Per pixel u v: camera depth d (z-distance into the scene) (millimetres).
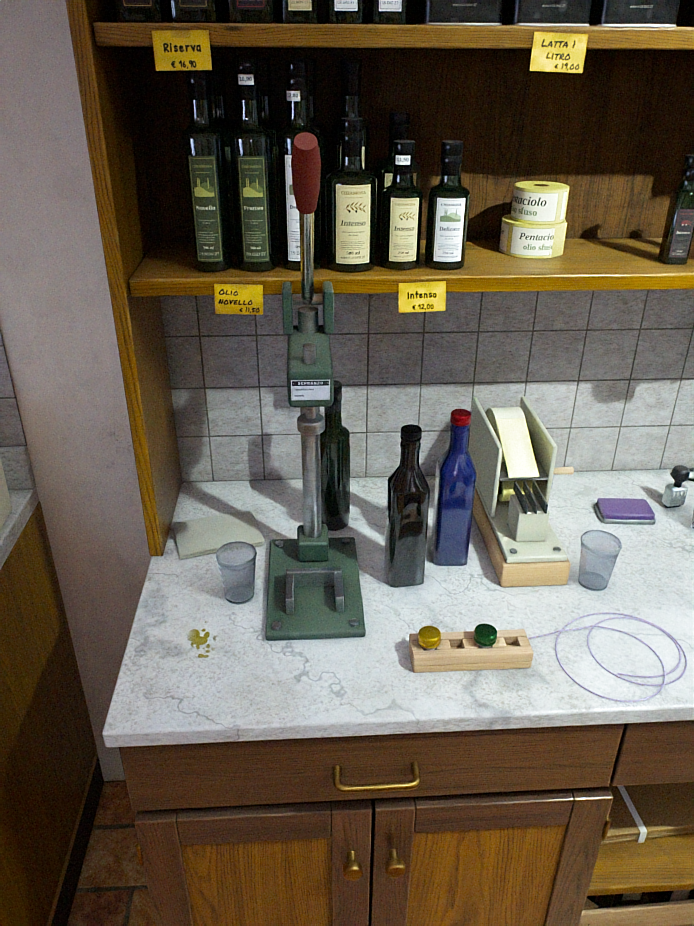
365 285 1093
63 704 1626
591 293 1365
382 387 1430
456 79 1181
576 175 1263
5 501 1377
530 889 1219
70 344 1362
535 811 1112
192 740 973
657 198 1290
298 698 1009
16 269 1291
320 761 1028
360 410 1451
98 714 1814
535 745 1040
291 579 1164
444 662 1043
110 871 1720
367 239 1090
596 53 1175
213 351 1374
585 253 1218
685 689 1027
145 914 1635
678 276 1117
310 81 1094
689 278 1119
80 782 1731
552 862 1187
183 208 1249
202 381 1401
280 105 1183
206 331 1354
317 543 1234
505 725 996
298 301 1055
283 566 1241
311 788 1054
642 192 1284
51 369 1383
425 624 1140
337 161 1140
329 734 984
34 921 1428
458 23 967
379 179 1159
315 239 1099
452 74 1177
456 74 1177
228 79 1161
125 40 925
